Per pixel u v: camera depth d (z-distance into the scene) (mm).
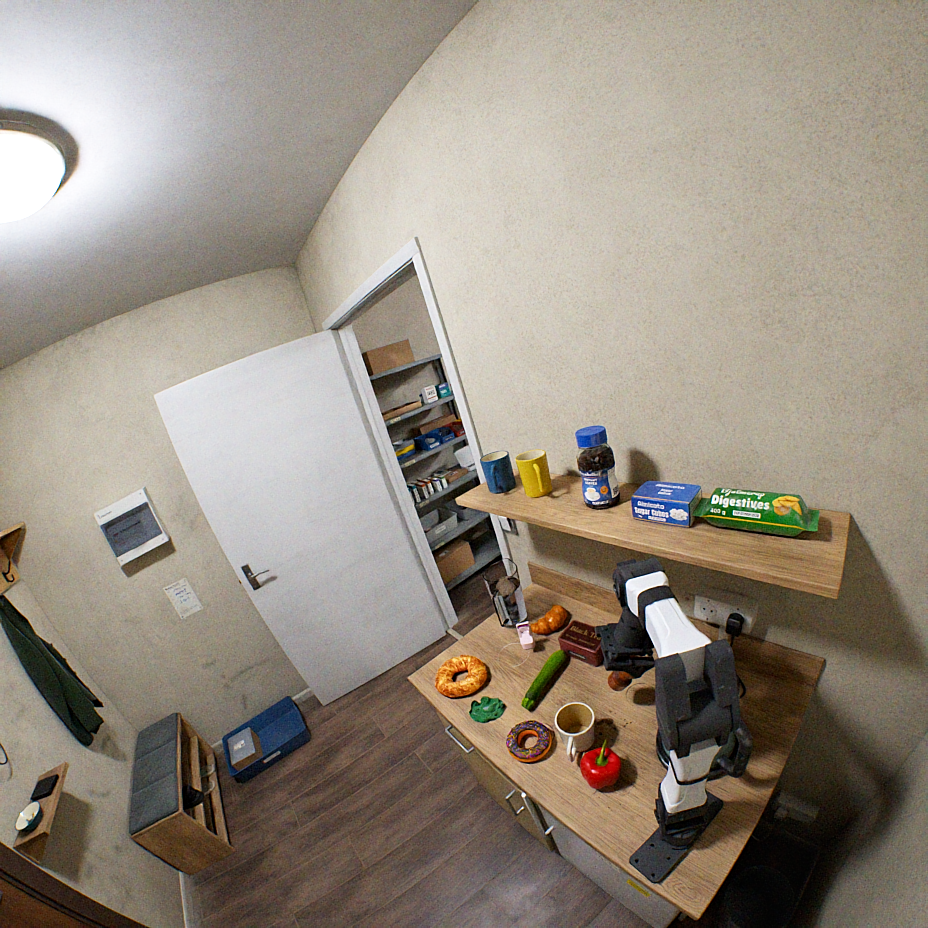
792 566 435
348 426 1964
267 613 1873
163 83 409
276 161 906
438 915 911
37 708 883
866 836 412
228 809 1446
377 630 2234
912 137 184
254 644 2004
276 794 1536
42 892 402
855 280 339
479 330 1023
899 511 394
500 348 993
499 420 1132
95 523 1432
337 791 1527
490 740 805
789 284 421
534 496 930
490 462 992
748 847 803
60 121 335
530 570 1331
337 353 1865
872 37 147
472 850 1150
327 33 470
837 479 474
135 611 1578
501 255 838
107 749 1188
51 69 232
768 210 389
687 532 605
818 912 394
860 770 521
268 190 1058
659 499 643
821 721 603
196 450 1583
